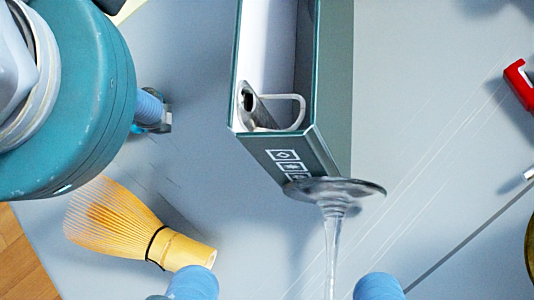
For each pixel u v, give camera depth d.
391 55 0.505
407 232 0.465
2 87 0.173
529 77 0.474
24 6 0.234
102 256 0.515
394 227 0.468
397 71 0.500
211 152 0.518
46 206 0.540
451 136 0.477
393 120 0.491
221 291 0.485
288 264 0.479
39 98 0.236
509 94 0.475
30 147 0.252
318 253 0.476
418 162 0.477
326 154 0.394
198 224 0.504
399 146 0.484
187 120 0.531
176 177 0.519
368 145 0.490
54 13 0.254
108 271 0.511
